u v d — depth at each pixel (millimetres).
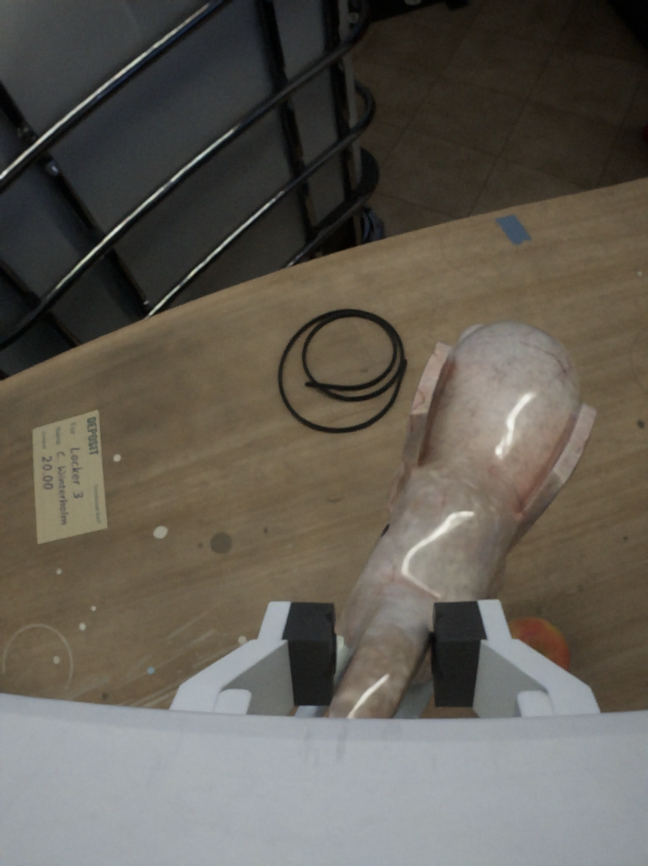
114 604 495
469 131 1578
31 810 68
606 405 445
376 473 473
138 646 484
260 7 673
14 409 560
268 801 67
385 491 469
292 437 494
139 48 615
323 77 875
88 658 490
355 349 499
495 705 105
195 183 876
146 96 680
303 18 746
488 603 117
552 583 427
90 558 509
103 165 723
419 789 66
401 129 1627
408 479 170
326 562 467
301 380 503
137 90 663
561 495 439
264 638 115
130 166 758
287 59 791
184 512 499
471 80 1624
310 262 527
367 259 516
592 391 449
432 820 62
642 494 424
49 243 759
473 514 151
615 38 1552
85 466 528
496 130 1561
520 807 61
